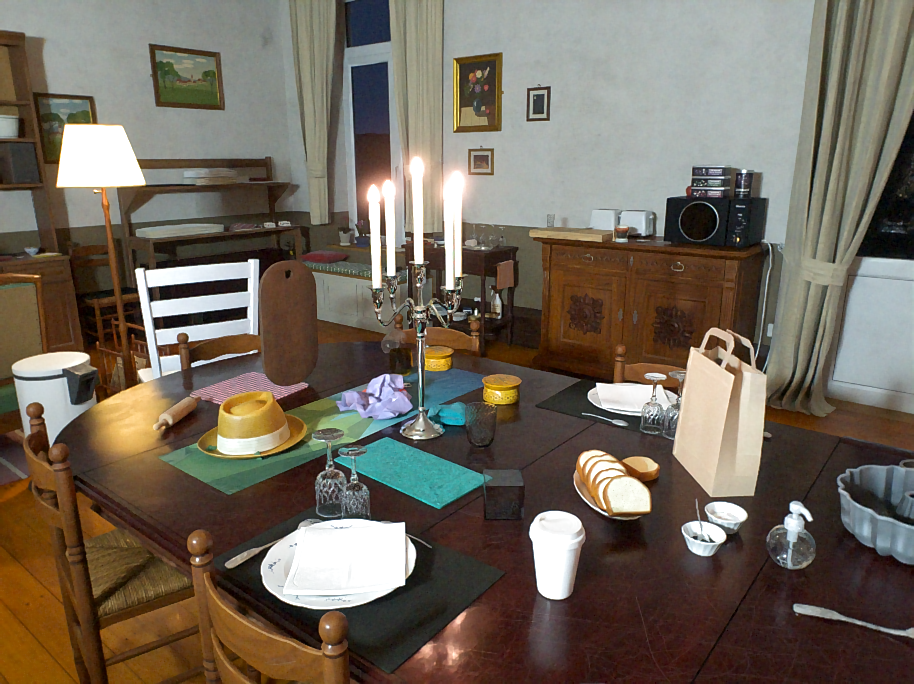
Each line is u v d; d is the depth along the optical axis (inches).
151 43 216.71
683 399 62.59
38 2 190.53
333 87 252.16
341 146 259.86
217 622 40.78
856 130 142.72
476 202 212.75
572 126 186.41
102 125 131.05
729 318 150.28
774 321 161.82
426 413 75.28
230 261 241.41
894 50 131.11
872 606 42.56
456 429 70.78
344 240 260.22
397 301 220.92
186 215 235.80
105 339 220.31
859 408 157.88
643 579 45.40
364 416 74.01
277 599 43.37
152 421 73.36
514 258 206.22
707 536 49.58
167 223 230.90
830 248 146.59
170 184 222.09
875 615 41.72
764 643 39.36
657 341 162.77
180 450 65.91
